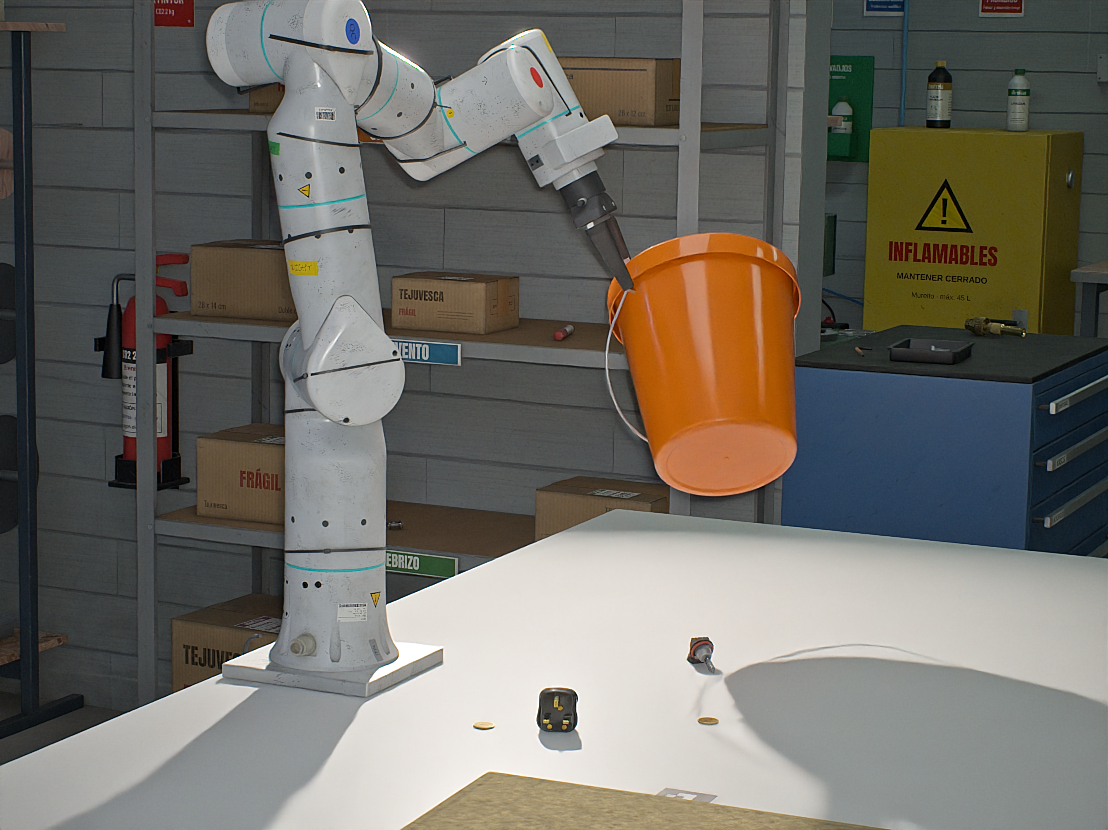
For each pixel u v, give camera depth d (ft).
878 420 14.157
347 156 9.278
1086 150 26.288
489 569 11.885
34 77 17.516
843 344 15.143
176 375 17.288
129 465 17.034
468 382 16.300
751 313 10.490
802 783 8.492
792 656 10.279
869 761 8.771
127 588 17.723
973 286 25.333
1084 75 26.200
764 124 15.001
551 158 10.513
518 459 16.211
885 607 11.224
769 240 15.159
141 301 15.625
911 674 10.016
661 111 14.314
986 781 8.556
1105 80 25.960
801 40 15.004
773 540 12.721
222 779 8.415
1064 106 26.334
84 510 17.804
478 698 9.523
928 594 11.512
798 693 9.686
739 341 10.401
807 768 8.671
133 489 17.051
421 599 11.213
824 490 14.355
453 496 16.460
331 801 8.192
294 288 9.391
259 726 9.077
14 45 16.752
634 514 13.365
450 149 10.372
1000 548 12.622
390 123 10.030
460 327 15.062
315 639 9.694
